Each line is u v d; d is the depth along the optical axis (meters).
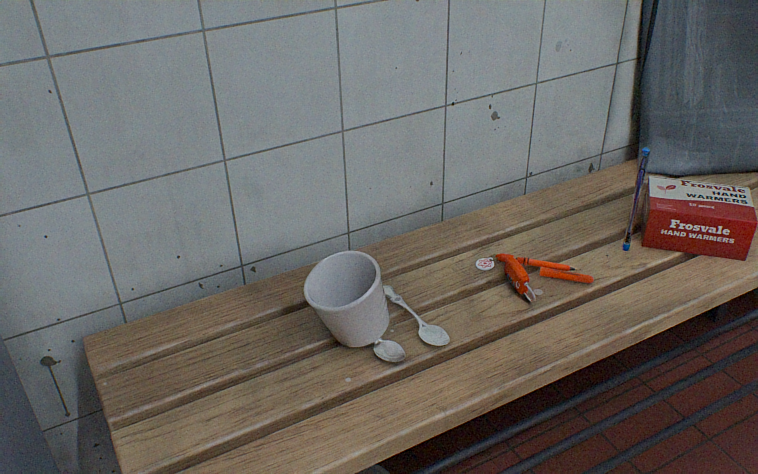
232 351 0.799
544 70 1.012
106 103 0.736
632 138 1.183
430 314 0.848
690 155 1.117
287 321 0.840
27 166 0.728
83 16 0.685
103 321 0.860
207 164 0.826
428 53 0.901
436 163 0.998
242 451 0.685
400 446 0.710
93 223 0.793
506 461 1.223
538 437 1.264
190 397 0.755
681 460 1.221
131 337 0.819
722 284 0.891
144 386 0.756
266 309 0.858
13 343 0.816
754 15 1.012
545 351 0.795
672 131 1.127
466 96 0.965
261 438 0.699
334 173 0.920
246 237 0.902
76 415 0.908
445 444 1.253
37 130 0.715
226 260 0.904
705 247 0.933
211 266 0.898
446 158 1.002
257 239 0.912
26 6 0.657
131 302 0.866
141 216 0.817
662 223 0.931
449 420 0.730
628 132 1.170
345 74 0.857
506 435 1.085
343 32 0.828
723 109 1.088
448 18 0.890
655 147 1.137
